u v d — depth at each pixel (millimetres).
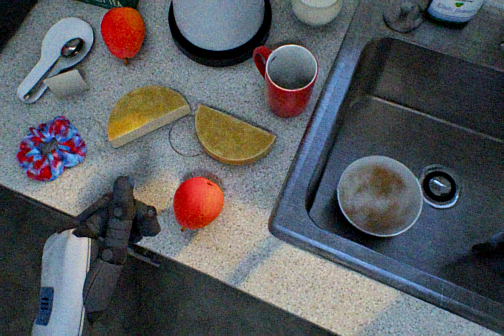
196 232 699
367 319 653
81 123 764
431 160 916
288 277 674
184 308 1537
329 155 923
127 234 535
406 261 854
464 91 848
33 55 808
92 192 725
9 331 1532
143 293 1557
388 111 953
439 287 662
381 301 660
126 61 788
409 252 859
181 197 649
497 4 811
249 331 1509
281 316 1521
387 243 865
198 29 727
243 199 714
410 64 842
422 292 659
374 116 950
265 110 763
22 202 1673
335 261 677
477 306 653
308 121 754
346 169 843
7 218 1655
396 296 662
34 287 1575
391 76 891
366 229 841
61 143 735
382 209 878
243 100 770
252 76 784
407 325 649
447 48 788
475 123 913
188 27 738
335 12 770
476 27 799
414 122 943
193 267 682
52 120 767
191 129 755
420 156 919
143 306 1543
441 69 823
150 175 731
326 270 676
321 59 791
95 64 800
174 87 782
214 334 1509
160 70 793
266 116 759
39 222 1647
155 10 833
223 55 782
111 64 799
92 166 739
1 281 1585
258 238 694
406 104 947
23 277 1586
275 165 731
